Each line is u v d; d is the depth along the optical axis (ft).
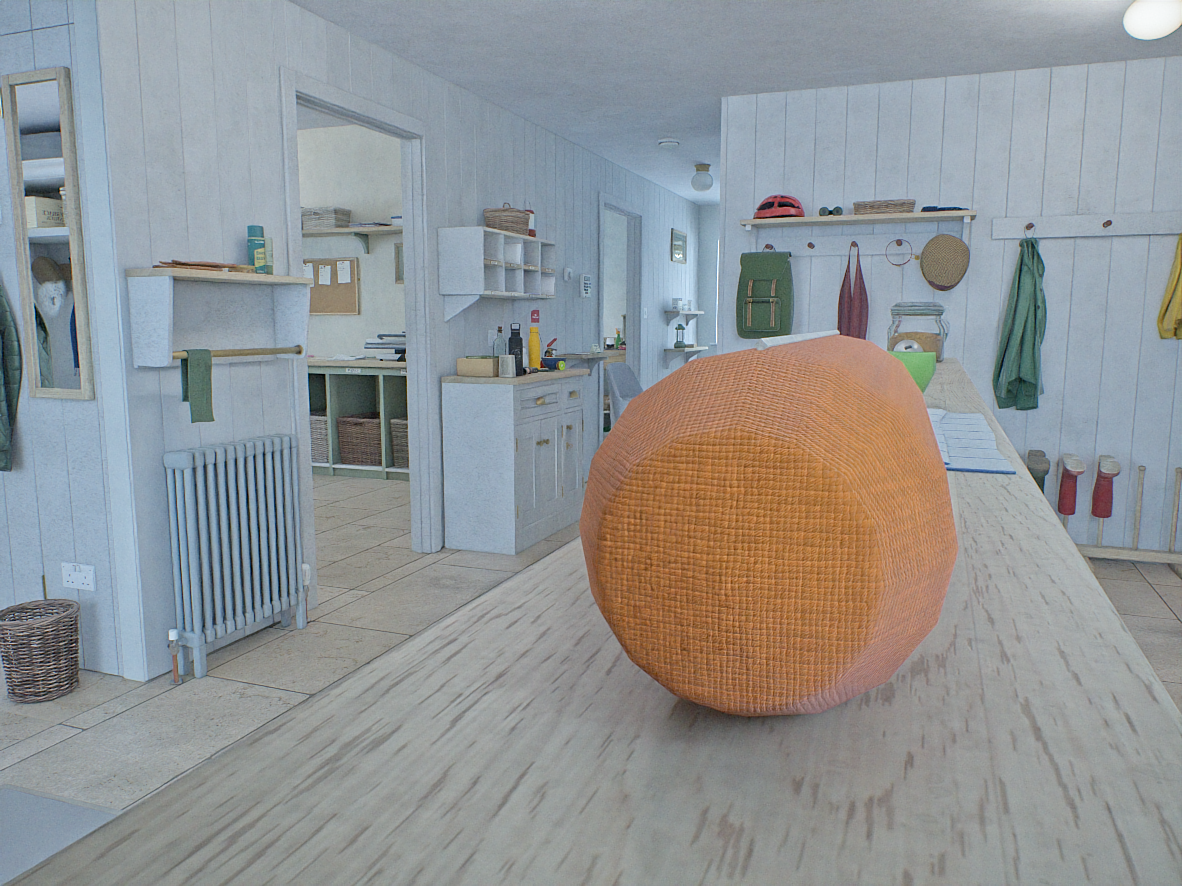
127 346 9.007
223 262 10.173
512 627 0.694
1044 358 14.304
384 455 21.493
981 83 14.112
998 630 0.688
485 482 14.663
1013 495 1.225
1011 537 0.985
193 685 9.388
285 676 9.630
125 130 8.852
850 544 0.418
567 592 0.784
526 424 14.806
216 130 9.969
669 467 0.442
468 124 15.214
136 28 8.918
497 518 14.670
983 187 14.297
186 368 9.275
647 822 0.423
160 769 7.621
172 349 9.469
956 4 11.029
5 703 8.932
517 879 0.380
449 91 14.578
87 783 7.386
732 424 0.438
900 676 0.598
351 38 12.120
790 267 15.036
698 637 0.444
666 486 0.443
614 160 21.707
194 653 9.534
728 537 0.430
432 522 14.706
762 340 0.505
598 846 0.404
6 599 10.101
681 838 0.410
